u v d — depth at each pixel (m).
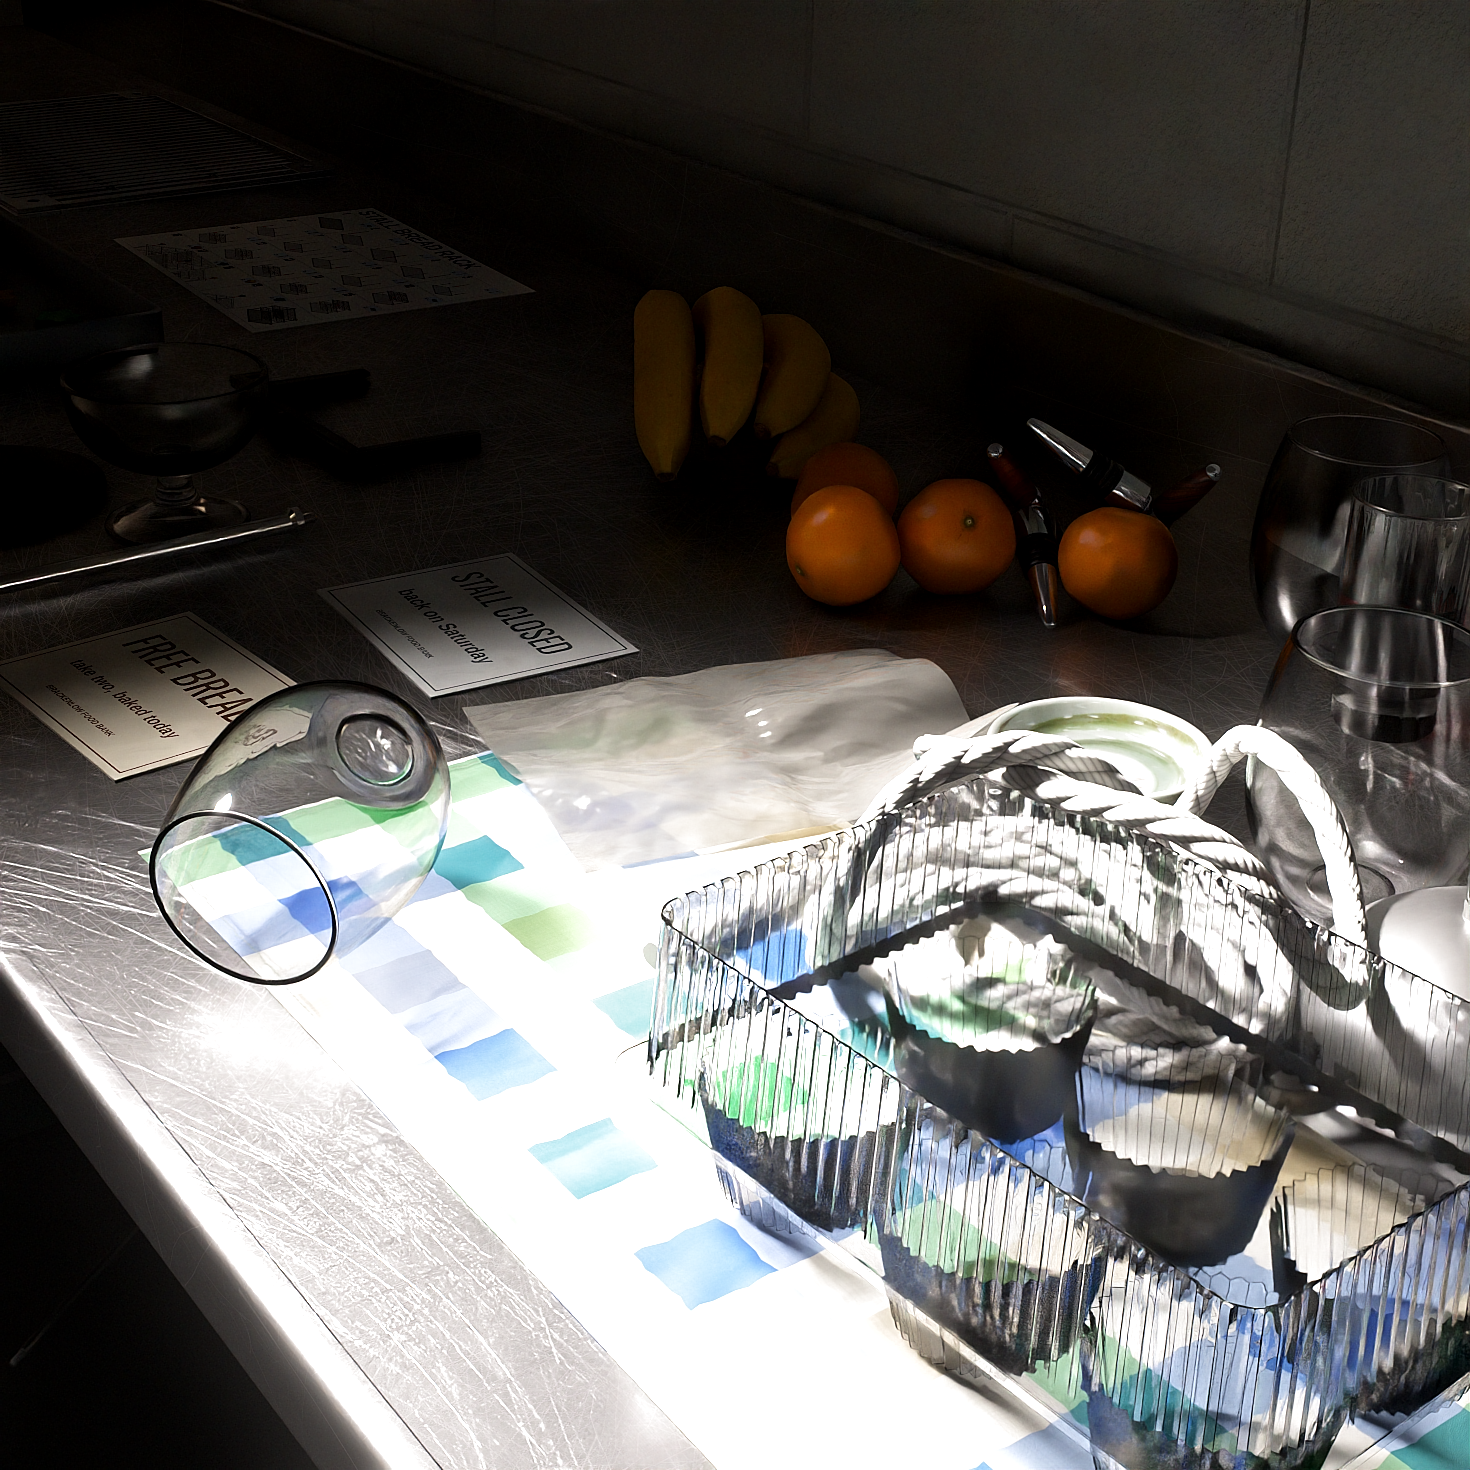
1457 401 1.128
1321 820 0.798
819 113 1.481
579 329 1.548
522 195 1.757
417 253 1.713
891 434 1.368
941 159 1.395
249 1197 0.707
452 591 1.134
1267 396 1.190
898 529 1.142
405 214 1.821
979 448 1.350
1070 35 1.281
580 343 1.519
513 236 1.767
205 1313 0.708
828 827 0.927
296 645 1.076
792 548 1.112
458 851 0.902
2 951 0.830
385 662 1.061
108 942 0.837
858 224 1.431
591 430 1.362
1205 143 1.219
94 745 0.975
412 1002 0.805
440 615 1.107
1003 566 1.134
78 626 1.089
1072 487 1.294
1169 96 1.232
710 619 1.115
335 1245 0.687
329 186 1.900
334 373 1.417
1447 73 1.085
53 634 1.080
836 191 1.487
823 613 1.124
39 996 0.804
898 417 1.397
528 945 0.841
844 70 1.450
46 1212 1.691
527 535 1.208
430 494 1.259
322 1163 0.723
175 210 1.815
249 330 1.526
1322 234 1.170
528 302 1.604
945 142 1.389
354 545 1.190
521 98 1.778
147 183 1.883
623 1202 0.708
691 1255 0.686
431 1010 0.801
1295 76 1.159
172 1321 1.588
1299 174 1.173
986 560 1.122
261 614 1.107
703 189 1.559
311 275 1.651
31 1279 1.624
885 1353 0.650
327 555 1.176
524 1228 0.695
